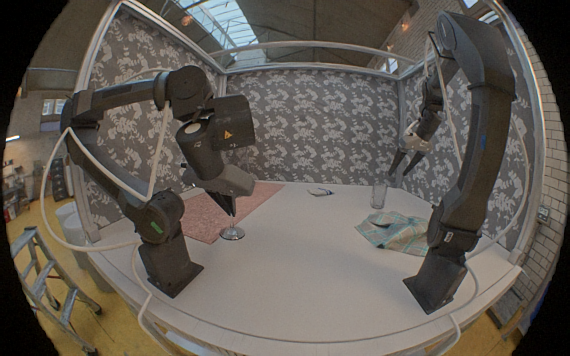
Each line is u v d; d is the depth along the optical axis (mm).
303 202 679
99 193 283
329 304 197
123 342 293
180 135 179
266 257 317
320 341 135
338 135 990
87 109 106
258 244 364
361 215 539
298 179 1084
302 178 1079
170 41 431
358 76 880
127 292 145
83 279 492
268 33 5360
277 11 3850
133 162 429
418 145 361
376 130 946
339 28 3587
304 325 162
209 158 209
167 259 189
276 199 710
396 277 230
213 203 611
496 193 224
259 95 993
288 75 940
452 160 479
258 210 577
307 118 992
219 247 337
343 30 3593
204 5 4178
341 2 2376
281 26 4845
